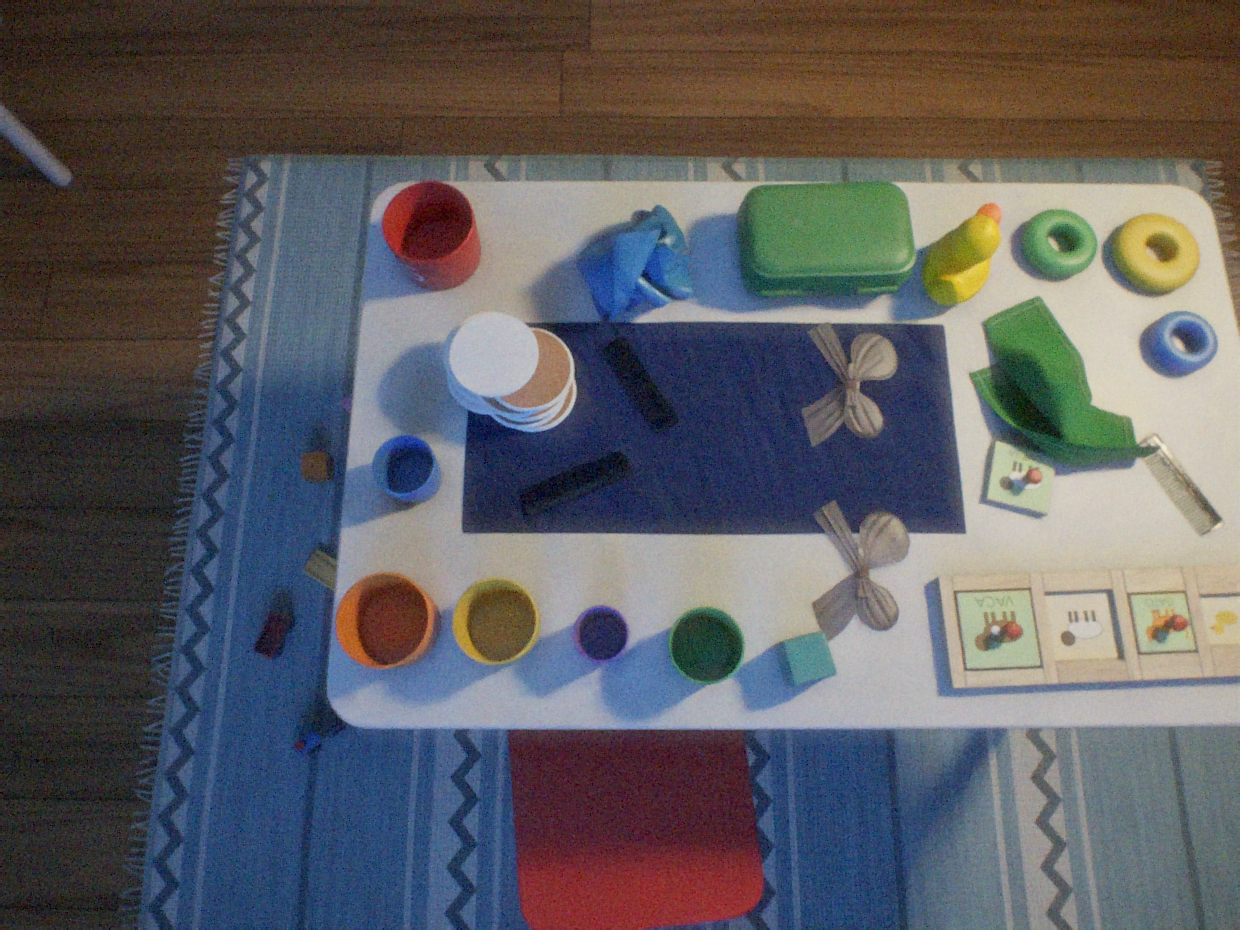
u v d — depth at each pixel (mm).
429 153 1537
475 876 1209
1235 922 1190
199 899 1200
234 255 1477
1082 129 1552
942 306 880
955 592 794
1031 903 1198
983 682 765
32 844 1223
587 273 841
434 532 816
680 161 1527
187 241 1489
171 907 1197
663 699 774
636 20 1617
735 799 966
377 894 1202
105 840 1225
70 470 1376
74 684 1285
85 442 1389
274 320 1443
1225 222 1500
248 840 1221
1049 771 1246
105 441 1390
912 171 1521
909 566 806
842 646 786
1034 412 847
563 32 1609
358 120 1557
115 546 1342
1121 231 884
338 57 1595
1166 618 779
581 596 799
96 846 1223
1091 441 825
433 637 759
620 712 771
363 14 1622
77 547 1342
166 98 1571
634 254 809
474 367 795
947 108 1563
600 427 843
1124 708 771
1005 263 893
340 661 783
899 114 1560
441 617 794
